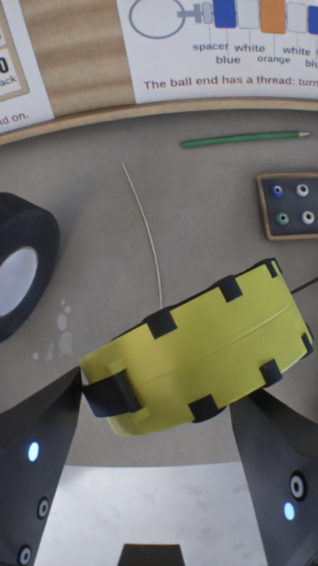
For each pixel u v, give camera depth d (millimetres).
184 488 366
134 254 369
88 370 113
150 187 377
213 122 379
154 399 95
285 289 106
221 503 358
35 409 88
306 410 329
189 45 304
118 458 345
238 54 310
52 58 311
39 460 83
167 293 361
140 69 330
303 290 345
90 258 374
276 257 353
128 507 369
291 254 351
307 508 59
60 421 98
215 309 93
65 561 365
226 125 377
